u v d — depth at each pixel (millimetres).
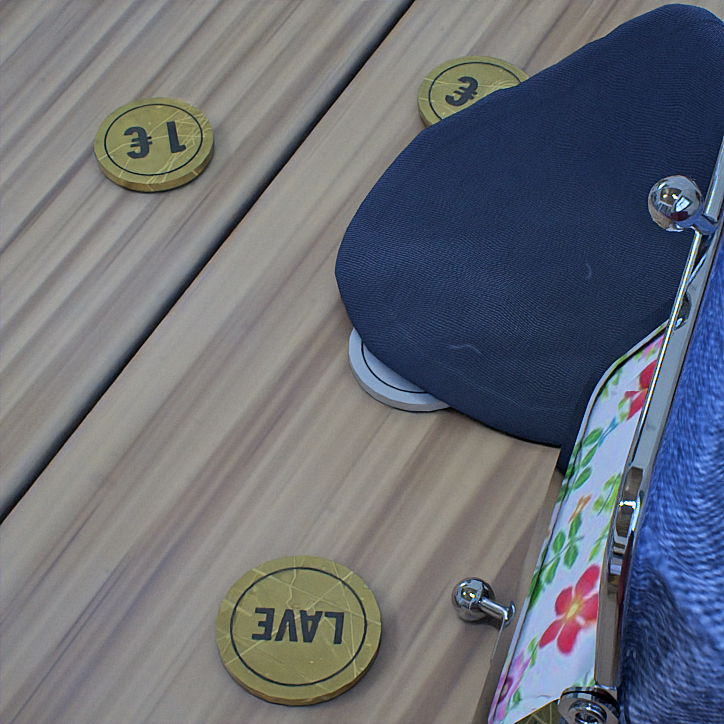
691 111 395
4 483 366
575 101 404
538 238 393
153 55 430
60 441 375
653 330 341
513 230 395
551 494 343
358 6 437
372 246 392
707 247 277
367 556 354
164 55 430
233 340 384
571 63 407
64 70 428
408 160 406
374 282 384
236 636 342
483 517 358
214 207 404
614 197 398
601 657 269
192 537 358
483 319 378
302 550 355
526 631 325
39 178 410
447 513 359
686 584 262
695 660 263
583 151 402
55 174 410
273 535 357
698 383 285
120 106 421
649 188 398
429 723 335
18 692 340
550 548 335
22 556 356
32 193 407
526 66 425
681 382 266
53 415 374
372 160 410
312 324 385
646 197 397
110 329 386
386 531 357
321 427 371
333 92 425
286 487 363
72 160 412
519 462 365
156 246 398
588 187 400
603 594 258
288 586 348
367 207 400
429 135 408
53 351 383
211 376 379
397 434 370
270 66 427
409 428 370
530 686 310
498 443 368
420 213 398
